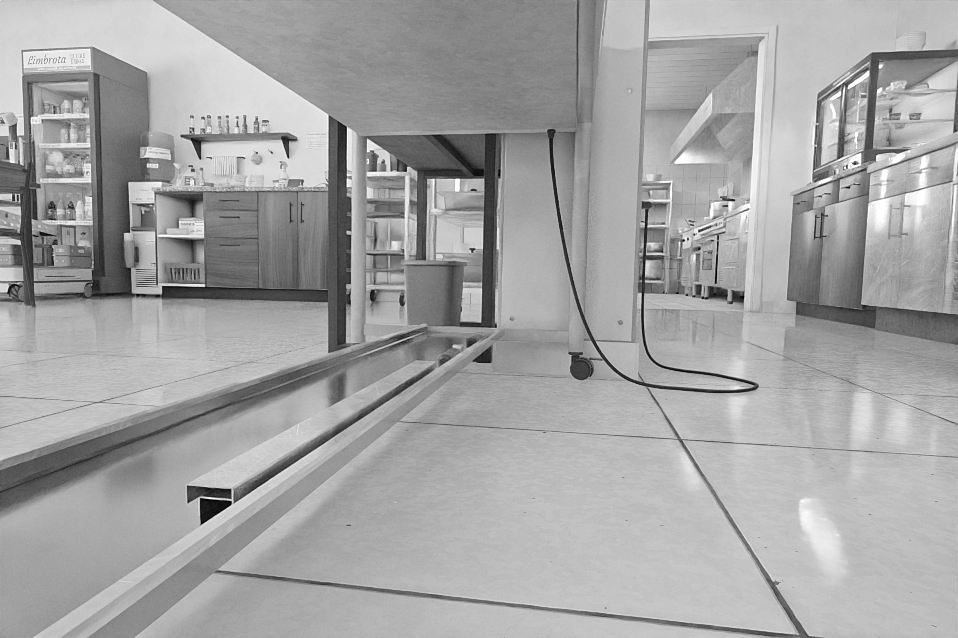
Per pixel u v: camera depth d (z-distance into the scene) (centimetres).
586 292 148.2
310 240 466.4
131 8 529.4
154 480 41.3
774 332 286.5
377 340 112.8
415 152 226.5
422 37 84.9
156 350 180.4
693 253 771.0
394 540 56.1
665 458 83.3
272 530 57.7
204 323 271.4
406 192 431.3
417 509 63.5
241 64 516.1
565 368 150.1
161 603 25.6
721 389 131.6
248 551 53.3
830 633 42.7
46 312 315.1
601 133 144.7
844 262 348.6
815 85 442.2
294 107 511.1
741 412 113.0
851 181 343.2
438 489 69.5
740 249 537.8
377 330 153.0
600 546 55.7
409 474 74.5
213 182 528.9
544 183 147.9
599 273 147.3
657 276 903.2
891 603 46.9
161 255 494.7
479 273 292.6
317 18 79.2
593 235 146.9
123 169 503.5
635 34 141.7
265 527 34.1
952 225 240.4
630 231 145.3
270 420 58.4
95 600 23.0
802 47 441.7
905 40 352.4
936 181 252.1
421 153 228.2
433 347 118.2
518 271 150.6
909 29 413.3
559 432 95.9
